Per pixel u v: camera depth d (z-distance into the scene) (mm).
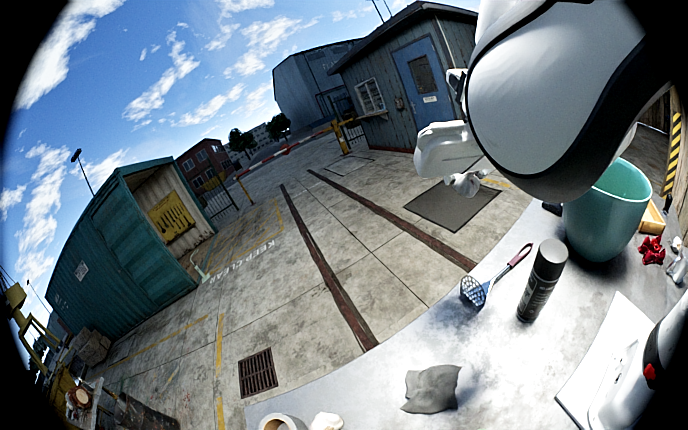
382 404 298
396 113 3734
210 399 1039
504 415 171
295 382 1119
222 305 2147
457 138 214
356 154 5656
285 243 2869
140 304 2363
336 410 311
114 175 1658
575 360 155
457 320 393
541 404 141
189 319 2101
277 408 337
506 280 406
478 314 379
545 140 51
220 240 4214
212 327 1850
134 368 1373
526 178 70
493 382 240
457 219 1911
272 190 6001
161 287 2455
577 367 137
